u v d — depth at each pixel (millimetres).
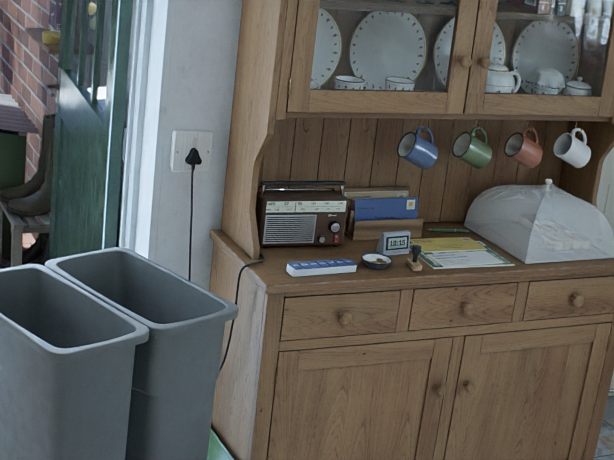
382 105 3427
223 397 3632
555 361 3816
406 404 3626
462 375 3668
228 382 3589
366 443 3614
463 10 3430
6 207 4988
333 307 3394
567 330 3784
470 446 3790
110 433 2888
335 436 3558
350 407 3544
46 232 4902
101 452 2886
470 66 3505
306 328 3381
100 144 3840
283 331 3353
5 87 6455
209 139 3529
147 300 3309
